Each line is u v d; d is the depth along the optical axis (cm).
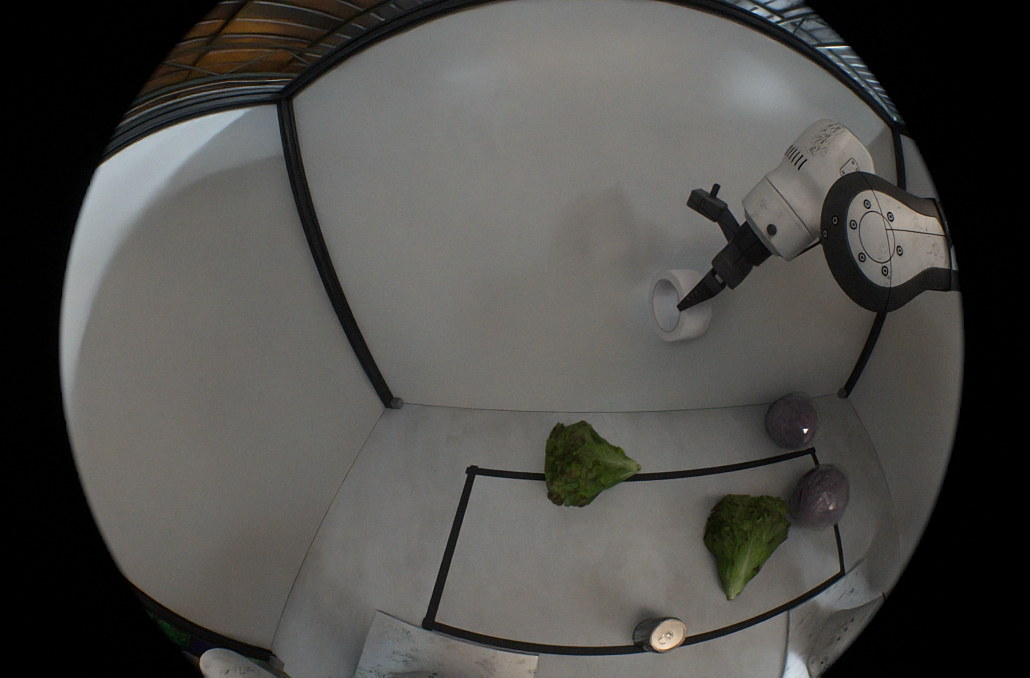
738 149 28.8
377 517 52.4
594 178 39.3
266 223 39.4
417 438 71.7
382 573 41.1
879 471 21.0
